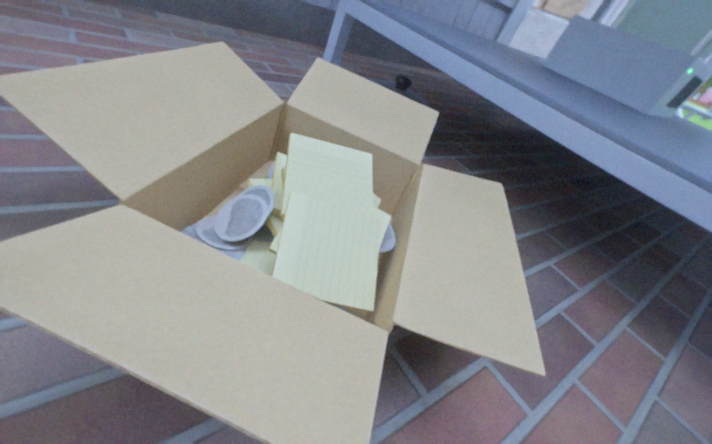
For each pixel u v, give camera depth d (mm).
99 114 287
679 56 928
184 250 242
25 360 253
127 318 174
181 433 250
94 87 298
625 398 428
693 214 462
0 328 263
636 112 933
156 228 251
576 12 5001
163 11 978
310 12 1202
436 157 837
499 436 332
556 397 392
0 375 242
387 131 526
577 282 606
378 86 563
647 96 983
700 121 6634
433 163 802
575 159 1300
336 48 975
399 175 528
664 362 512
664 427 414
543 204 838
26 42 597
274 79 873
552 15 5249
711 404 475
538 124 590
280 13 1151
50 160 409
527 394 382
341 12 929
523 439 338
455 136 1017
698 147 732
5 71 513
